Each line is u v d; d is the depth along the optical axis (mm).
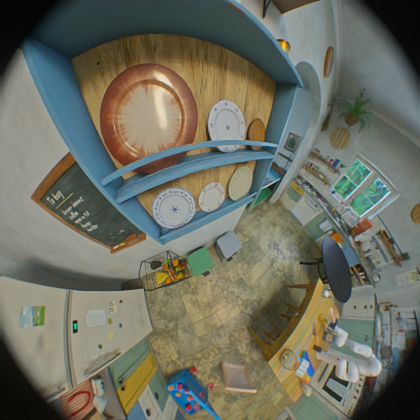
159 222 429
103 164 129
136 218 265
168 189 368
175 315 844
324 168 1042
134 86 80
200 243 1186
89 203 169
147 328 550
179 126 200
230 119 266
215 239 1434
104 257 384
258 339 426
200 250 1110
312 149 1174
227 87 177
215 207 602
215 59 98
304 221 1614
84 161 68
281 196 2198
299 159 1177
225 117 254
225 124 271
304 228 1644
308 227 1520
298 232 1677
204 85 155
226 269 1344
